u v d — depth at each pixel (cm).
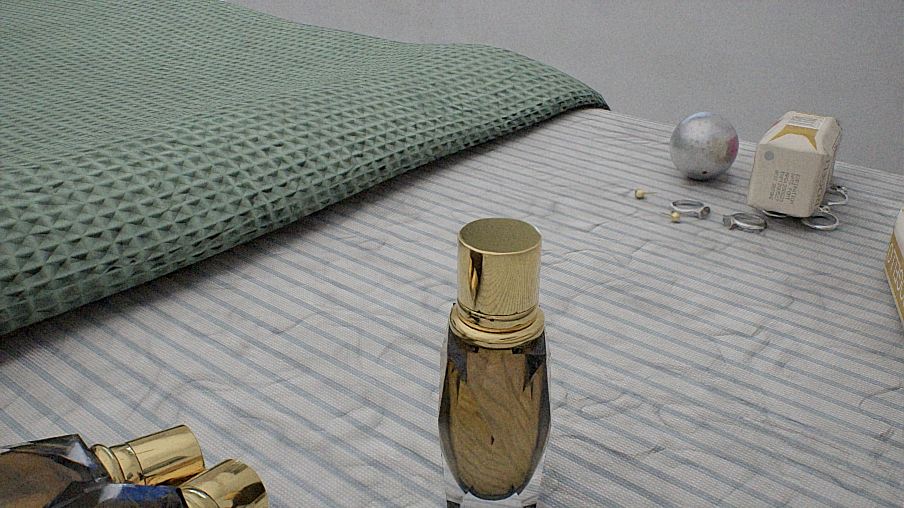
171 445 28.0
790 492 29.7
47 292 36.8
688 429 32.7
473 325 24.9
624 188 53.7
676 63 167.6
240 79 70.5
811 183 46.5
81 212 39.7
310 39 80.5
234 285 42.4
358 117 54.2
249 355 37.0
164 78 70.6
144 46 79.6
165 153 45.3
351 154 50.7
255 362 36.5
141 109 62.9
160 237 40.7
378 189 53.4
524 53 189.5
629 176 55.4
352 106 55.2
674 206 50.4
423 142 54.6
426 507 28.9
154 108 63.1
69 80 69.9
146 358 36.7
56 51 77.1
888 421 33.2
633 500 29.3
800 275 43.7
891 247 41.5
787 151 46.5
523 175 55.6
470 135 57.9
